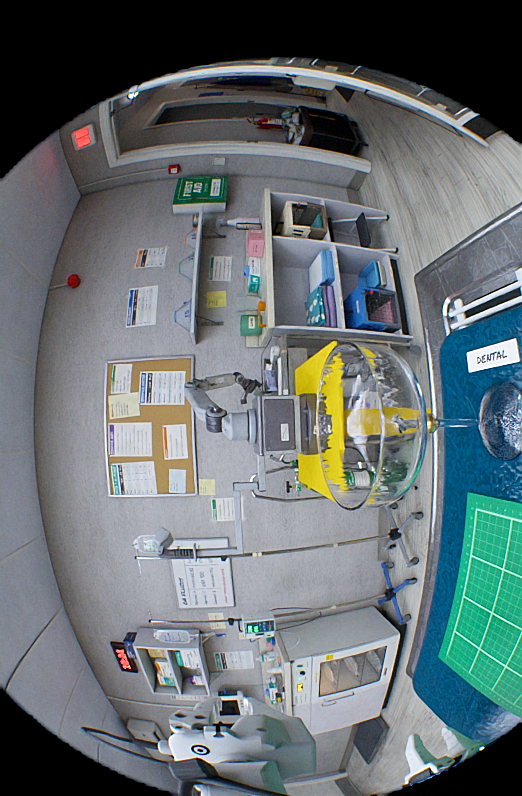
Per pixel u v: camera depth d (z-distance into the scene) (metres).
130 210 1.820
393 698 1.749
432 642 0.299
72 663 1.461
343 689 1.645
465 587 0.261
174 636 1.598
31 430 1.683
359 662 1.663
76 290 1.760
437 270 0.329
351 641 1.719
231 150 1.629
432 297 0.351
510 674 0.151
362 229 1.816
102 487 1.814
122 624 1.803
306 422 1.090
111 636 1.777
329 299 1.768
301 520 2.066
